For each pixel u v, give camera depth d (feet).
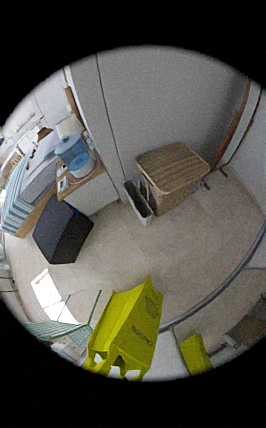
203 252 3.132
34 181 2.029
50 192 2.890
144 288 2.045
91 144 1.535
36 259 2.797
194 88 0.864
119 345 0.432
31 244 3.007
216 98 1.108
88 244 3.207
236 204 3.713
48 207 2.332
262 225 3.364
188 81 0.698
